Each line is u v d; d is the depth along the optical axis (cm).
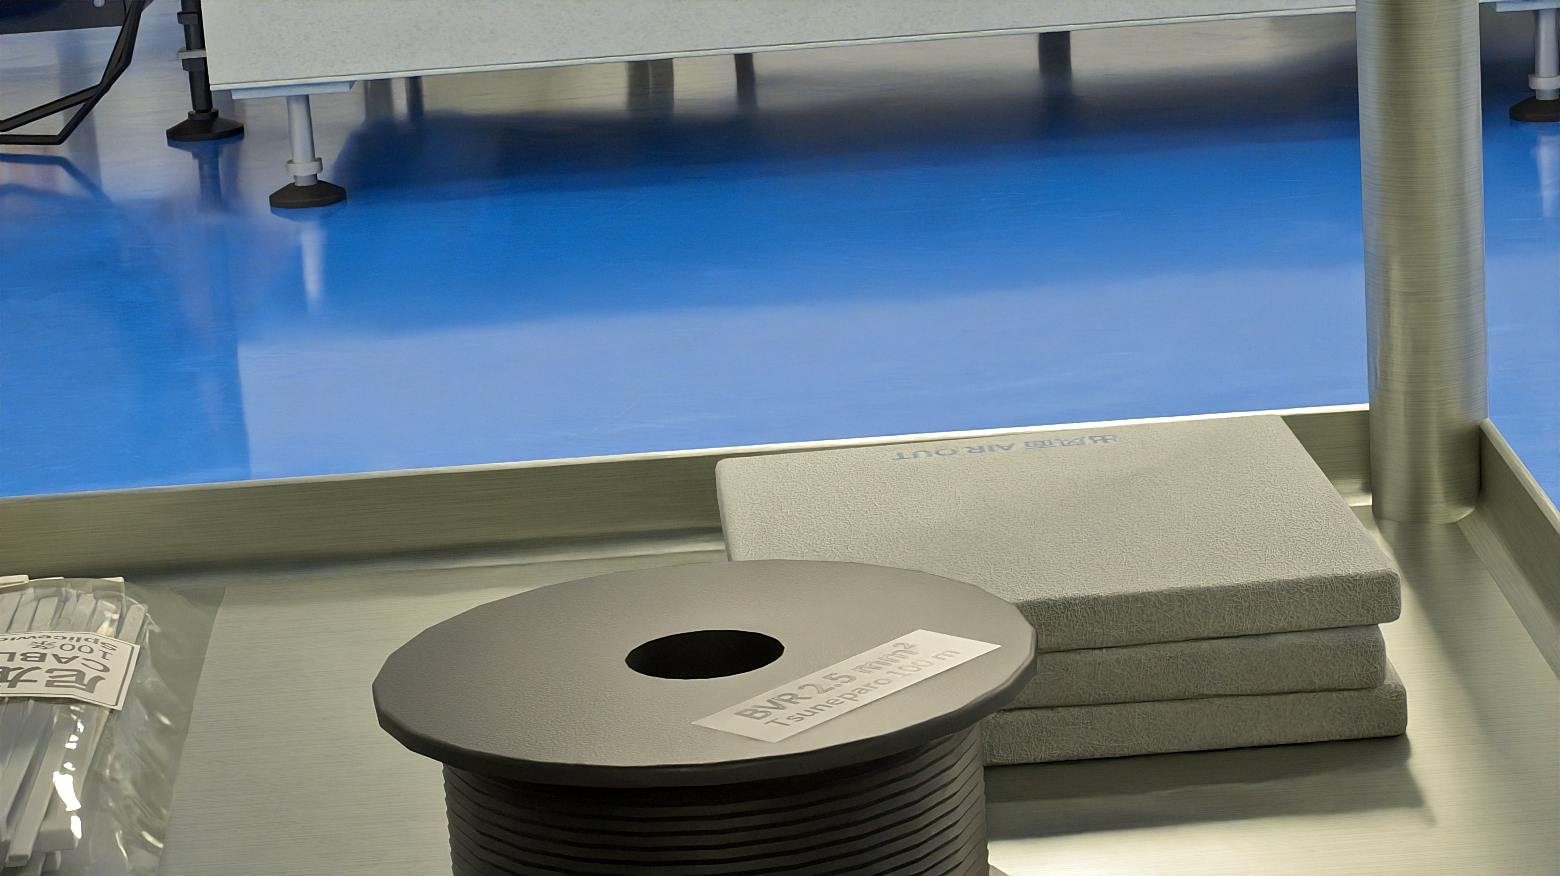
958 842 56.5
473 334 331.1
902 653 57.0
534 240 368.8
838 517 71.9
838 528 71.2
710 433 292.4
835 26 387.1
